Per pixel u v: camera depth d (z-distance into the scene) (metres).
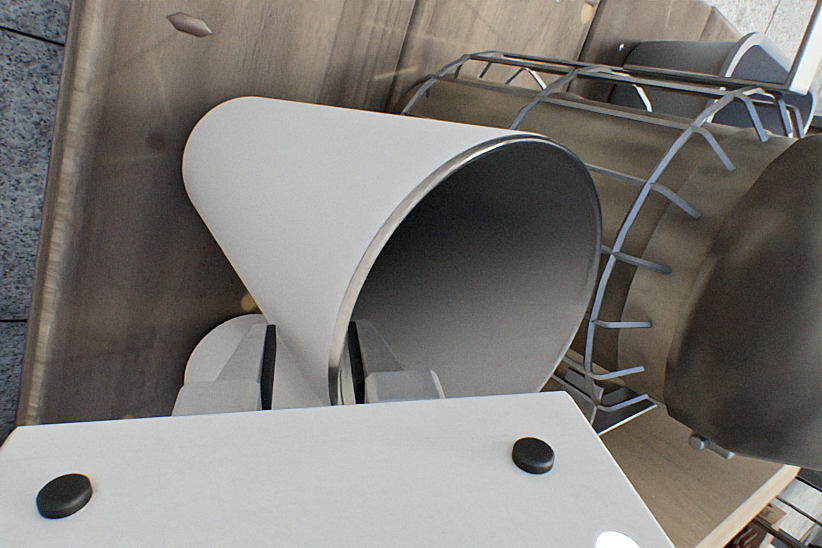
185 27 0.201
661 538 0.068
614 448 0.213
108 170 0.205
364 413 0.086
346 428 0.083
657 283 0.162
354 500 0.071
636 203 0.156
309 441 0.080
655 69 0.197
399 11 0.253
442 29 0.271
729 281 0.145
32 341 0.225
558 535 0.068
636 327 0.164
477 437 0.083
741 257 0.144
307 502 0.070
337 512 0.069
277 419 0.084
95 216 0.208
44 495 0.067
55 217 0.202
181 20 0.199
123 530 0.065
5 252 0.869
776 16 2.133
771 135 0.174
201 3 0.202
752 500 0.199
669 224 0.161
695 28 0.408
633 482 0.196
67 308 0.215
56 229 0.203
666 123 0.163
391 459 0.078
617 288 0.172
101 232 0.212
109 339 0.230
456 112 0.241
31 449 0.076
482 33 0.287
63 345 0.219
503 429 0.085
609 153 0.185
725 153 0.165
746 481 0.207
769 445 0.155
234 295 0.258
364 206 0.109
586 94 0.360
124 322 0.231
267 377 0.117
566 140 0.198
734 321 0.144
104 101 0.195
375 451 0.079
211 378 0.231
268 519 0.068
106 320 0.226
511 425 0.086
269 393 0.114
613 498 0.073
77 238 0.207
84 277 0.214
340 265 0.106
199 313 0.251
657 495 0.192
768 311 0.140
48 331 0.214
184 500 0.070
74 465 0.074
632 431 0.226
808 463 0.155
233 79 0.219
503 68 0.306
